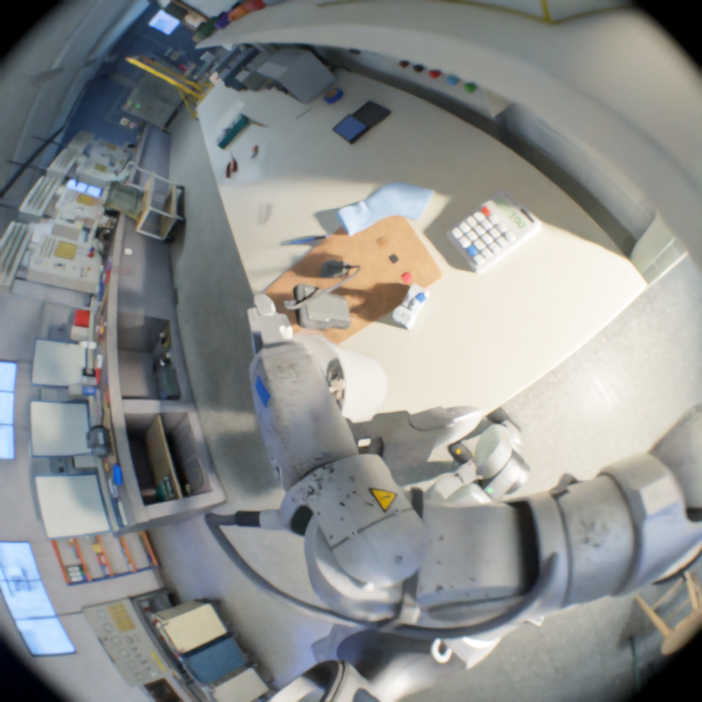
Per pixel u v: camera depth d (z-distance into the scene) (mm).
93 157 3575
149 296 2632
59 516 1378
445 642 144
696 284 569
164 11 705
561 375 979
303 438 123
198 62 5257
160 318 2623
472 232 428
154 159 4183
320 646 230
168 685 1520
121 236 2568
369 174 576
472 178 447
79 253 2636
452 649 138
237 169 918
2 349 2622
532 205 385
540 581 57
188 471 2267
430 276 478
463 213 455
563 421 951
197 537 2353
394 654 152
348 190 603
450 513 98
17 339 3020
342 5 90
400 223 520
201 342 2443
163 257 3125
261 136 872
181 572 2648
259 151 854
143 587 2783
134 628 1996
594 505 68
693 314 588
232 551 112
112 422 1621
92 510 1723
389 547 81
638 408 752
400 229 518
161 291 2819
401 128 541
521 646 748
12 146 1465
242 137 963
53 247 2258
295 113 780
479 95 318
